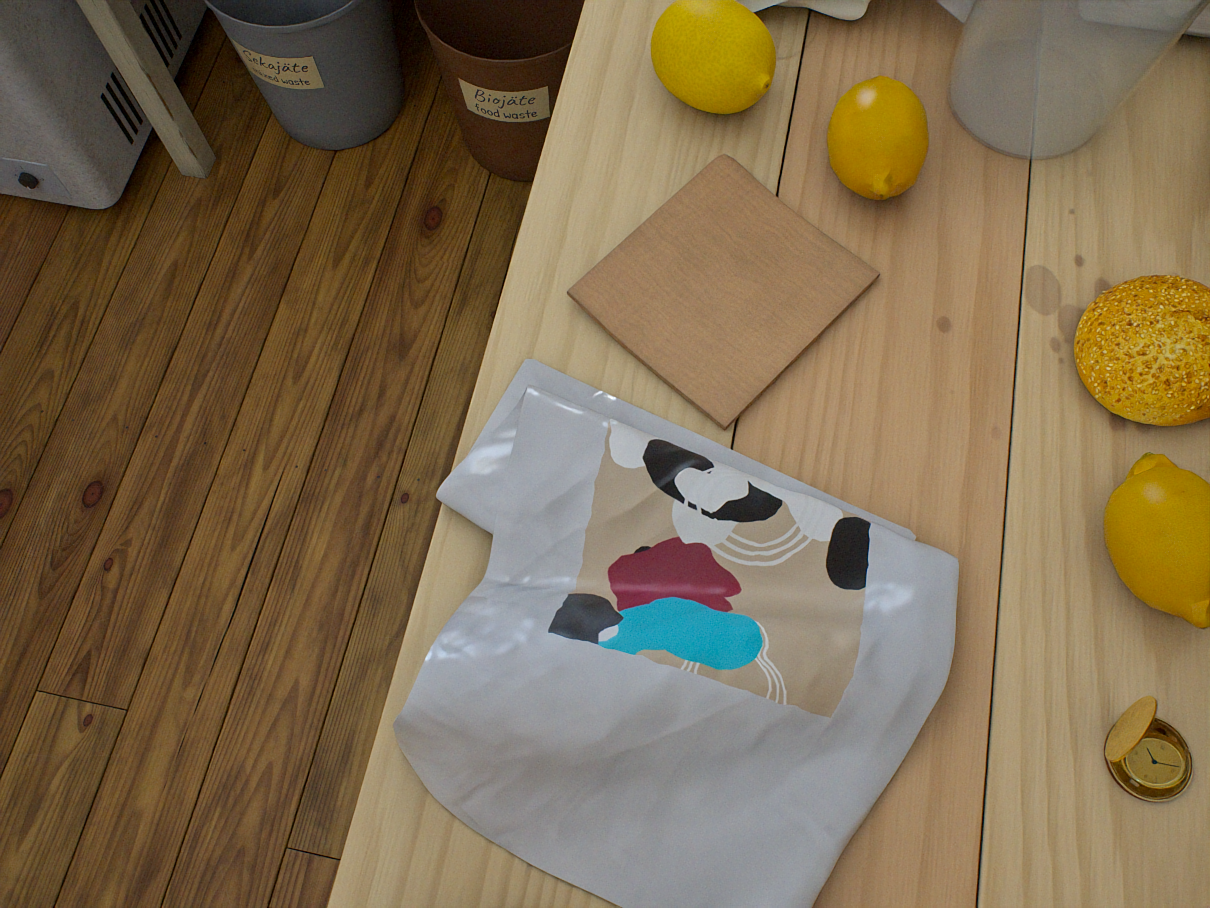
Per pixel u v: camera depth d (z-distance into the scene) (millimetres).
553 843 423
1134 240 530
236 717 1344
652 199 546
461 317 1557
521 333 518
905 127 502
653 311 514
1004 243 531
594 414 473
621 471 460
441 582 471
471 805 423
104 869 1279
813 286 518
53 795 1313
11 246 1623
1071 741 439
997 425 493
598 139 561
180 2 1660
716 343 507
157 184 1660
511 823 422
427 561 475
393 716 449
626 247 522
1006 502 481
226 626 1389
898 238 533
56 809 1306
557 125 565
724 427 490
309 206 1638
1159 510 429
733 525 454
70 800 1310
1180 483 435
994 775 434
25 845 1291
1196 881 417
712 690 407
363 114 1612
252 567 1419
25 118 1409
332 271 1592
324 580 1410
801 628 425
